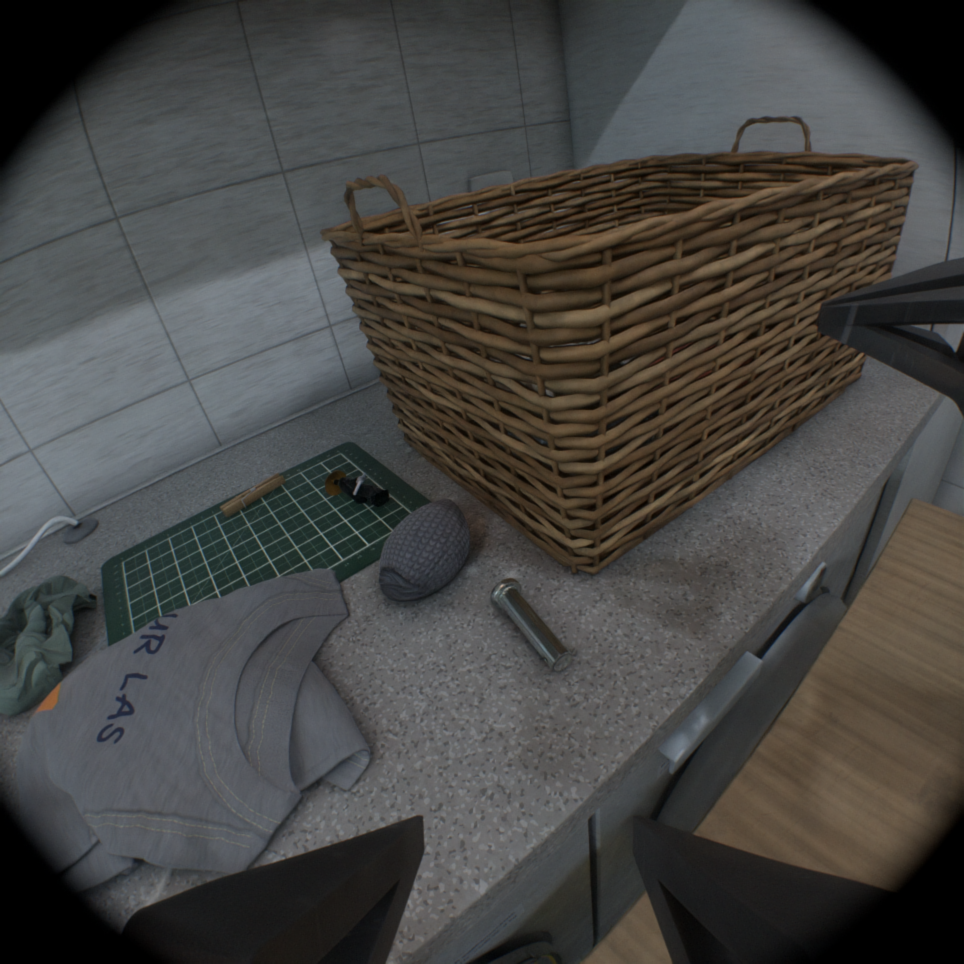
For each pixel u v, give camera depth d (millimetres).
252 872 76
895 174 372
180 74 471
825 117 513
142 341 559
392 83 611
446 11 608
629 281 249
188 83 480
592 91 735
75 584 440
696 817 509
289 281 638
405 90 625
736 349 343
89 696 295
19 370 488
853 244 389
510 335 276
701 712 407
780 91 536
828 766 323
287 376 684
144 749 266
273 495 537
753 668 430
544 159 796
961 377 166
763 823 304
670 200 666
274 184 580
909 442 463
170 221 529
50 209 450
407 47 601
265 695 299
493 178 745
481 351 315
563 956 626
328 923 70
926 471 810
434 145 680
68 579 434
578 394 277
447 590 387
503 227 573
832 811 299
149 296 546
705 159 599
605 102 729
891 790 298
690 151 667
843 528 389
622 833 492
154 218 518
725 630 318
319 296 669
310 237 632
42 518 555
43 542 545
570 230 624
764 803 314
